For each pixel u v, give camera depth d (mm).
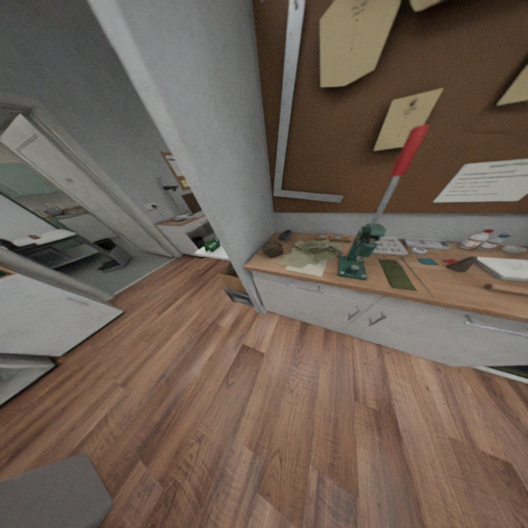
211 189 415
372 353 927
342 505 531
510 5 281
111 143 1396
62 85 1099
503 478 541
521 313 355
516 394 713
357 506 526
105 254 2551
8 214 2209
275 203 814
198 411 786
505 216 529
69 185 1674
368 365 876
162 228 1908
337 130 499
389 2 305
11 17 895
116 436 740
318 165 599
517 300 384
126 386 921
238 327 1185
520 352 493
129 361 1050
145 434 735
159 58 246
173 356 1046
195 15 280
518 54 311
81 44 1132
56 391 939
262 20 387
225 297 1489
